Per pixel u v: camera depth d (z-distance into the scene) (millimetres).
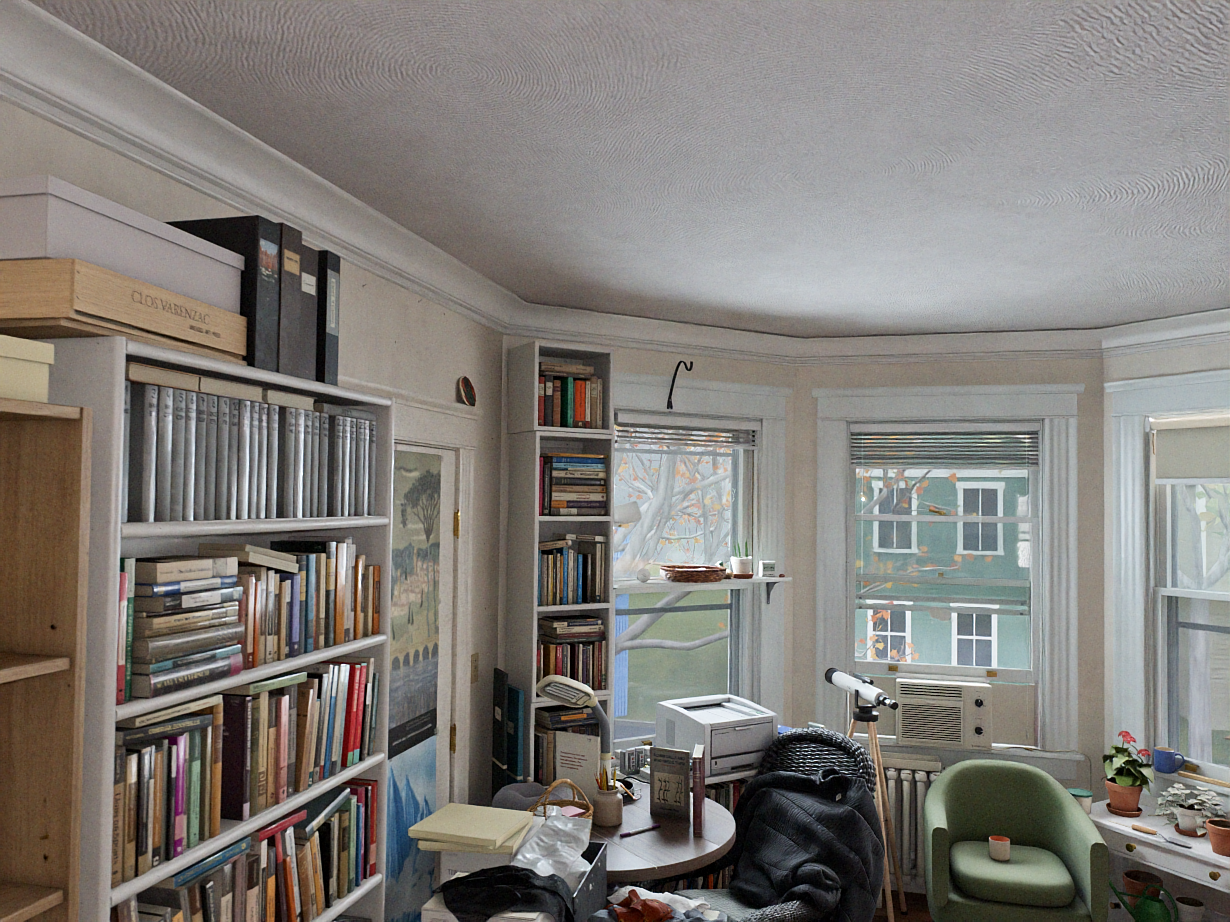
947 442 4527
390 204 2589
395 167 2298
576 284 3527
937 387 4497
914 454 4568
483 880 2250
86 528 1438
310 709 2038
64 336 1505
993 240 2869
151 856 1583
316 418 2062
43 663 1372
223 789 1838
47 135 1726
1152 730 4131
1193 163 2205
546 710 3753
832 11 1542
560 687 3476
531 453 3706
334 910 2122
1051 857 3845
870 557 4686
